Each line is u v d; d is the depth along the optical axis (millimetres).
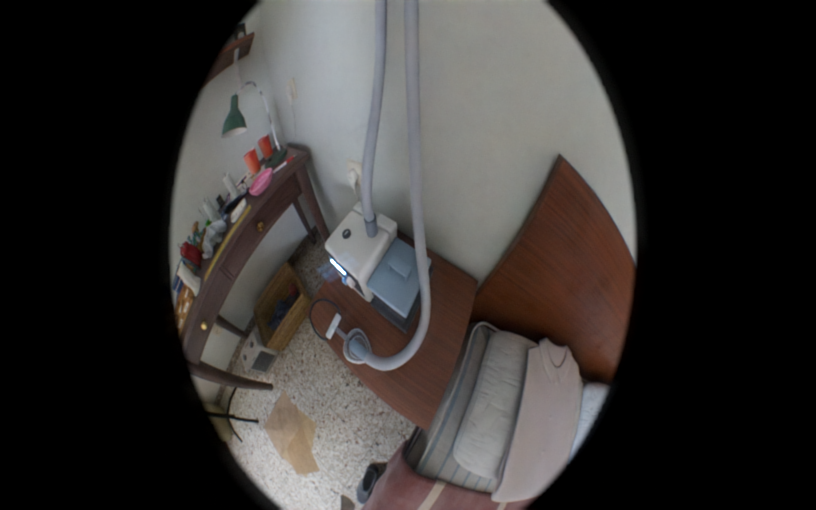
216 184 333
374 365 259
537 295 279
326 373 723
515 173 220
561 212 158
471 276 441
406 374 309
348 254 319
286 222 931
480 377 305
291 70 325
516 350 293
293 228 1012
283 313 779
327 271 1082
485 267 405
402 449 311
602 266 108
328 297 398
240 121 234
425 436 317
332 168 573
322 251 1172
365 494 315
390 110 296
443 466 221
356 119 359
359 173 478
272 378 617
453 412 313
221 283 264
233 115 198
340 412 614
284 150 517
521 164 203
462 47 147
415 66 152
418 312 388
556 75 76
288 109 488
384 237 346
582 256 148
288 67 318
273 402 530
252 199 367
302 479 295
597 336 144
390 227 359
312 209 646
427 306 297
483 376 297
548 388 190
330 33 203
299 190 552
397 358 272
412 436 400
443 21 129
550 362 224
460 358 429
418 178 239
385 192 478
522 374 250
